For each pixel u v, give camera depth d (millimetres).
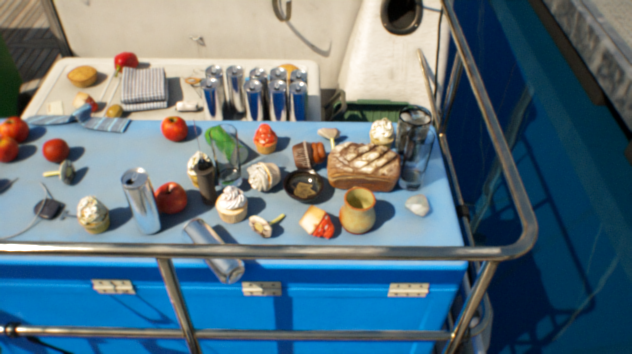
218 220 1136
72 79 1713
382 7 1744
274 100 1509
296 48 1966
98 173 1233
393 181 1158
